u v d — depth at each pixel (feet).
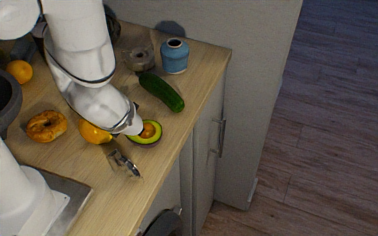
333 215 5.611
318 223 5.526
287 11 2.978
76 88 2.043
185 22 3.460
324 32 8.571
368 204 5.734
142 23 3.686
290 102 7.137
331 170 6.129
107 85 2.033
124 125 2.235
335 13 9.056
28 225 2.040
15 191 1.967
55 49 1.773
